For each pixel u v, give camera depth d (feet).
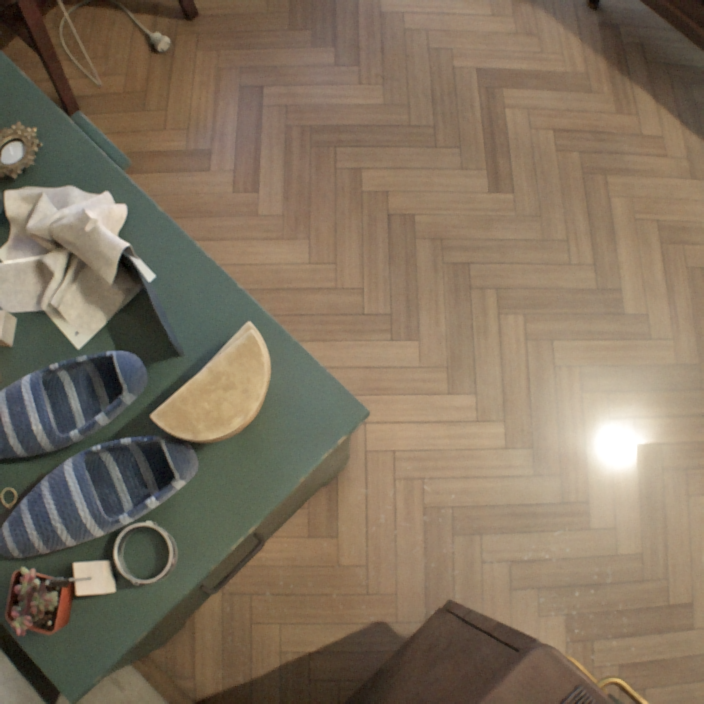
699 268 4.672
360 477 4.333
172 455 2.520
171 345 2.831
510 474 4.336
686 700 3.977
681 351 4.528
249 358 2.531
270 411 2.769
